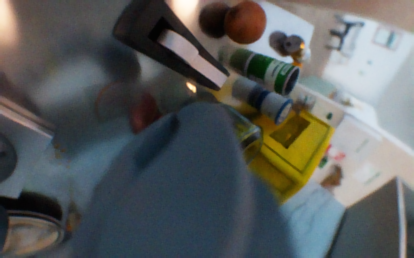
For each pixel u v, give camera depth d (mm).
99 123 184
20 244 130
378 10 679
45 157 143
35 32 80
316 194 612
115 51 150
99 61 144
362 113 3311
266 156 378
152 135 82
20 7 60
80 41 117
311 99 510
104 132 197
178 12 170
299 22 370
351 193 1351
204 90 290
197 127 60
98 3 107
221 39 243
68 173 181
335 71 4630
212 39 231
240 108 421
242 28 184
